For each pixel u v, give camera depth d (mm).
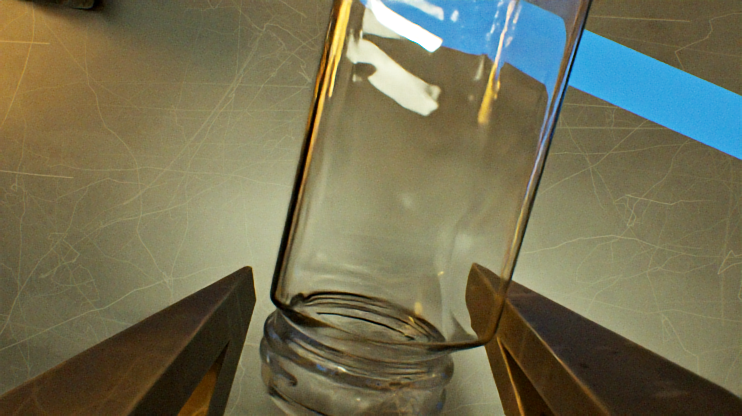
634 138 234
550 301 103
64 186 234
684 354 222
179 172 234
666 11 241
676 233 228
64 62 241
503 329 107
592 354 84
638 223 229
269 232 230
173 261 229
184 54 241
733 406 71
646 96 236
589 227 229
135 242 230
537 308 101
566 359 83
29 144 237
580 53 239
